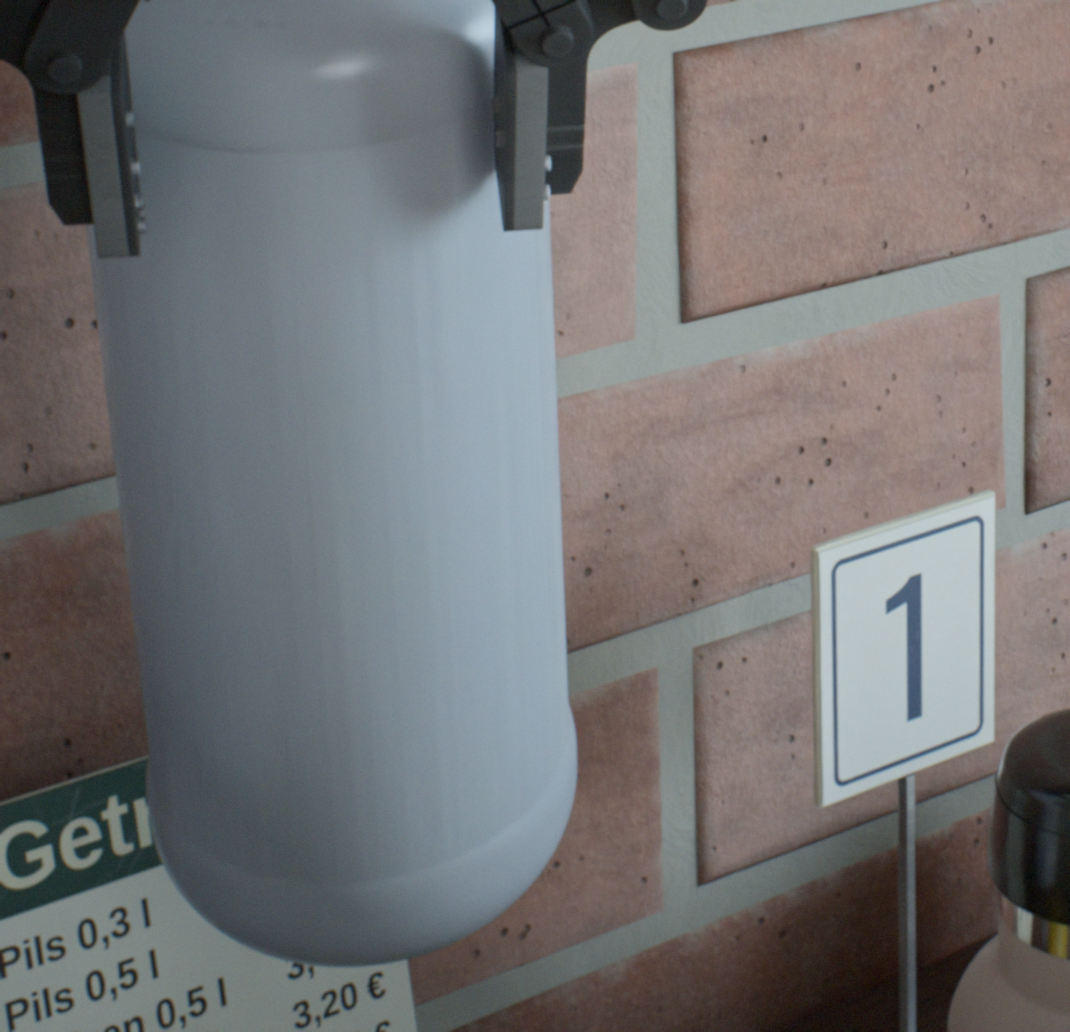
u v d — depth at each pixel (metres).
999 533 0.853
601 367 0.752
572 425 0.748
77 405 0.662
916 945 0.869
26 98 0.638
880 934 0.858
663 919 0.807
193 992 0.657
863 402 0.808
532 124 0.457
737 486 0.787
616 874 0.791
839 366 0.799
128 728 0.688
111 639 0.680
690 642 0.791
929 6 0.791
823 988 0.849
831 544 0.729
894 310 0.809
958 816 0.869
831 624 0.734
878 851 0.852
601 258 0.743
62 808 0.636
